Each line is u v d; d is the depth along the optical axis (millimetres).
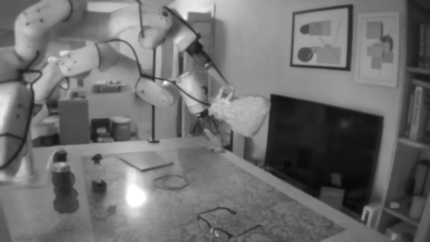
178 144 1683
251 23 2694
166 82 1022
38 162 1232
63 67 894
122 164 1296
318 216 896
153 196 998
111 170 1213
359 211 1455
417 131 1095
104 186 996
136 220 830
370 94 1592
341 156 1572
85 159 1327
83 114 4136
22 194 901
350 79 1722
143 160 1338
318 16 1883
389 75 1434
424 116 1105
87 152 1437
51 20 559
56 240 677
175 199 987
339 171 1589
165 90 963
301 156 1883
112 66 979
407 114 1138
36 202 861
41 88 949
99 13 705
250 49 2744
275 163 2145
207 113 1057
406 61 1072
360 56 1606
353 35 1660
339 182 1590
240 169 1316
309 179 1820
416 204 1071
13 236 652
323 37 1866
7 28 6413
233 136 2530
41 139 4226
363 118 1420
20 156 487
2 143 436
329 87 1892
